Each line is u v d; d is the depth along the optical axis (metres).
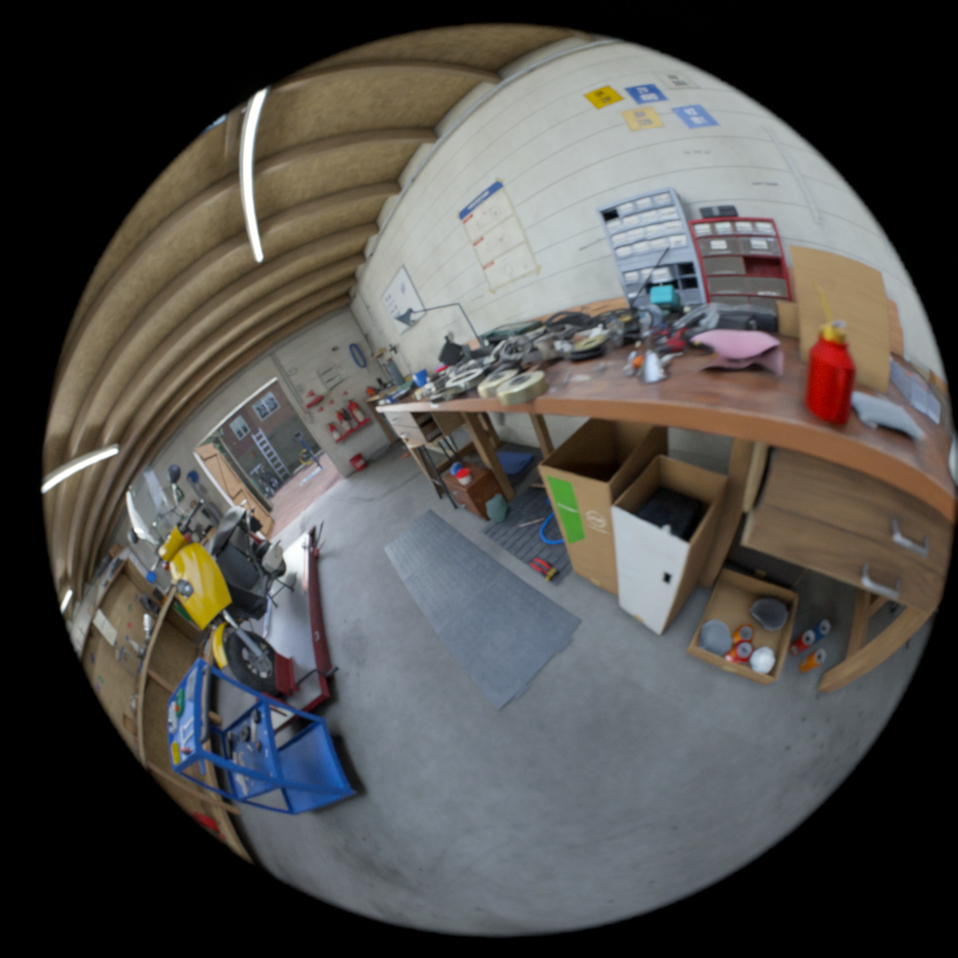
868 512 0.098
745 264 0.408
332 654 1.169
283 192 0.487
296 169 0.371
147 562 1.405
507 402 0.525
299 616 1.295
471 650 0.988
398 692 0.899
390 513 2.262
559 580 1.121
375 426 3.966
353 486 3.333
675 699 0.538
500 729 0.675
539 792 0.435
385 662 1.053
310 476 5.491
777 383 0.230
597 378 0.471
